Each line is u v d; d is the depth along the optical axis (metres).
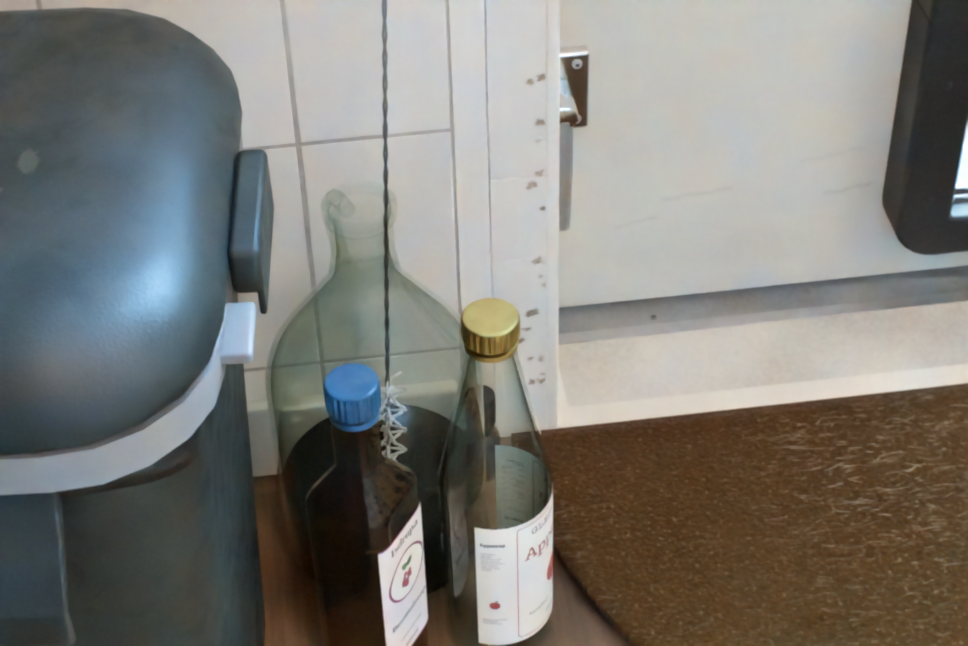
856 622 1.307
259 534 1.397
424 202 1.302
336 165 1.271
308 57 1.211
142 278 0.870
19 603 0.886
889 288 1.581
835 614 1.313
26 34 1.018
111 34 1.019
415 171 1.284
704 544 1.364
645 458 1.430
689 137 1.465
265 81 1.219
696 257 1.549
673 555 1.357
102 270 0.870
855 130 1.483
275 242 1.308
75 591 0.935
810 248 1.559
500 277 1.357
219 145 0.975
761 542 1.364
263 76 1.216
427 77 1.234
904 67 1.440
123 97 0.972
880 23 1.418
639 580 1.340
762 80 1.438
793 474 1.414
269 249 0.984
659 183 1.492
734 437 1.445
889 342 1.532
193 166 0.944
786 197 1.519
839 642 1.294
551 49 1.232
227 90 1.015
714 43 1.410
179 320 0.868
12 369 0.833
